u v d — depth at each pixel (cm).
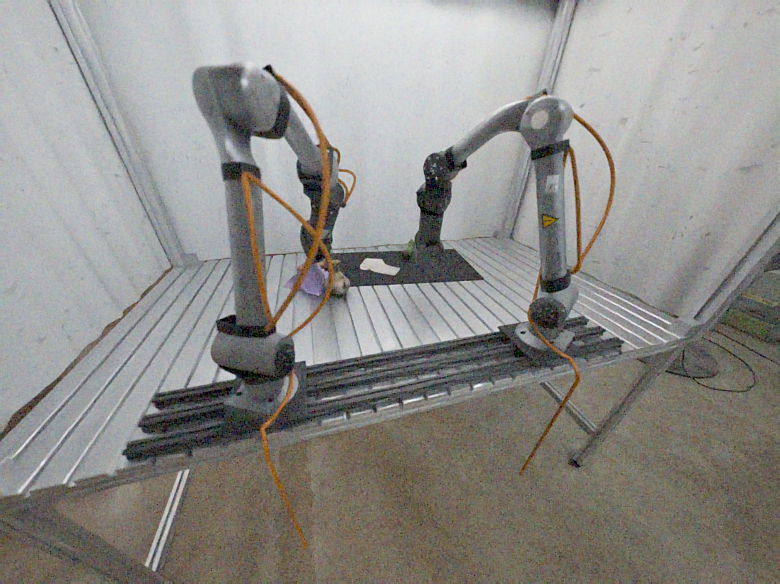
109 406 47.0
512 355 59.7
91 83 69.0
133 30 69.3
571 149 44.8
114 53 70.4
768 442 116.8
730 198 61.9
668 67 69.4
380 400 48.0
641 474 104.7
